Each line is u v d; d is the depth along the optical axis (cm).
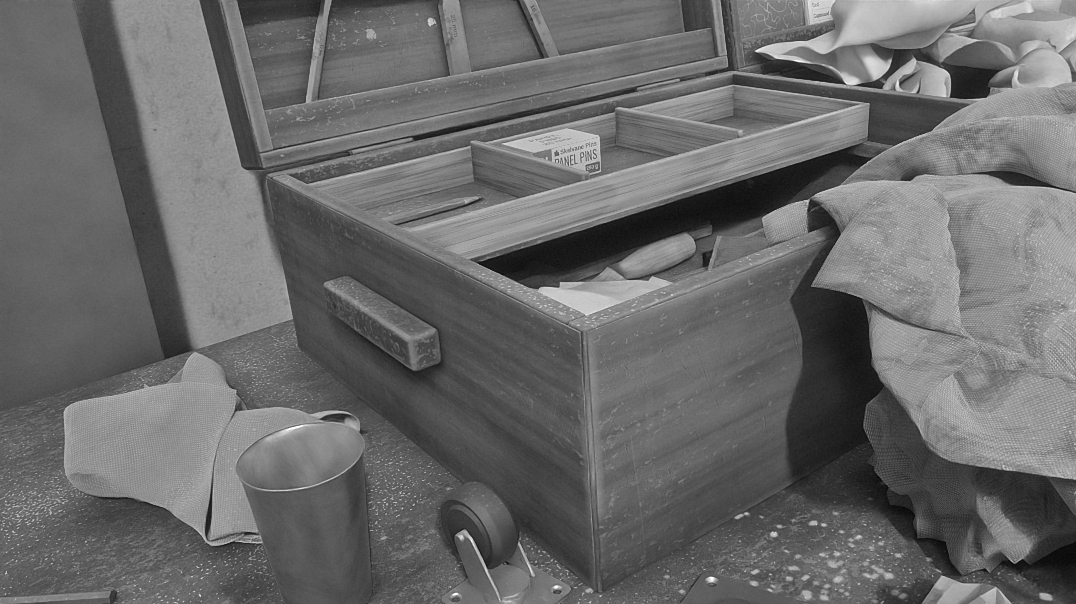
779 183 108.9
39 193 80.4
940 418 45.3
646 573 55.7
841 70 123.6
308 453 55.4
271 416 64.1
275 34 86.7
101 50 99.2
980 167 62.6
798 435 61.4
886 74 127.7
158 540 62.2
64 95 79.5
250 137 82.2
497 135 93.4
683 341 52.2
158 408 64.1
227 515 59.4
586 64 101.1
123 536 62.9
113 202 84.2
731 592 53.2
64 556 61.4
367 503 64.4
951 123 69.3
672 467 54.7
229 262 114.0
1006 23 127.6
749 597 52.8
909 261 50.8
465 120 92.9
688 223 104.6
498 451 59.4
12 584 59.1
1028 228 51.9
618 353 49.5
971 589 45.5
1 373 82.5
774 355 57.5
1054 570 53.3
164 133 105.3
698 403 54.5
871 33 114.8
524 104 96.5
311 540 50.5
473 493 52.8
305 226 77.1
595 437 50.2
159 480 64.3
